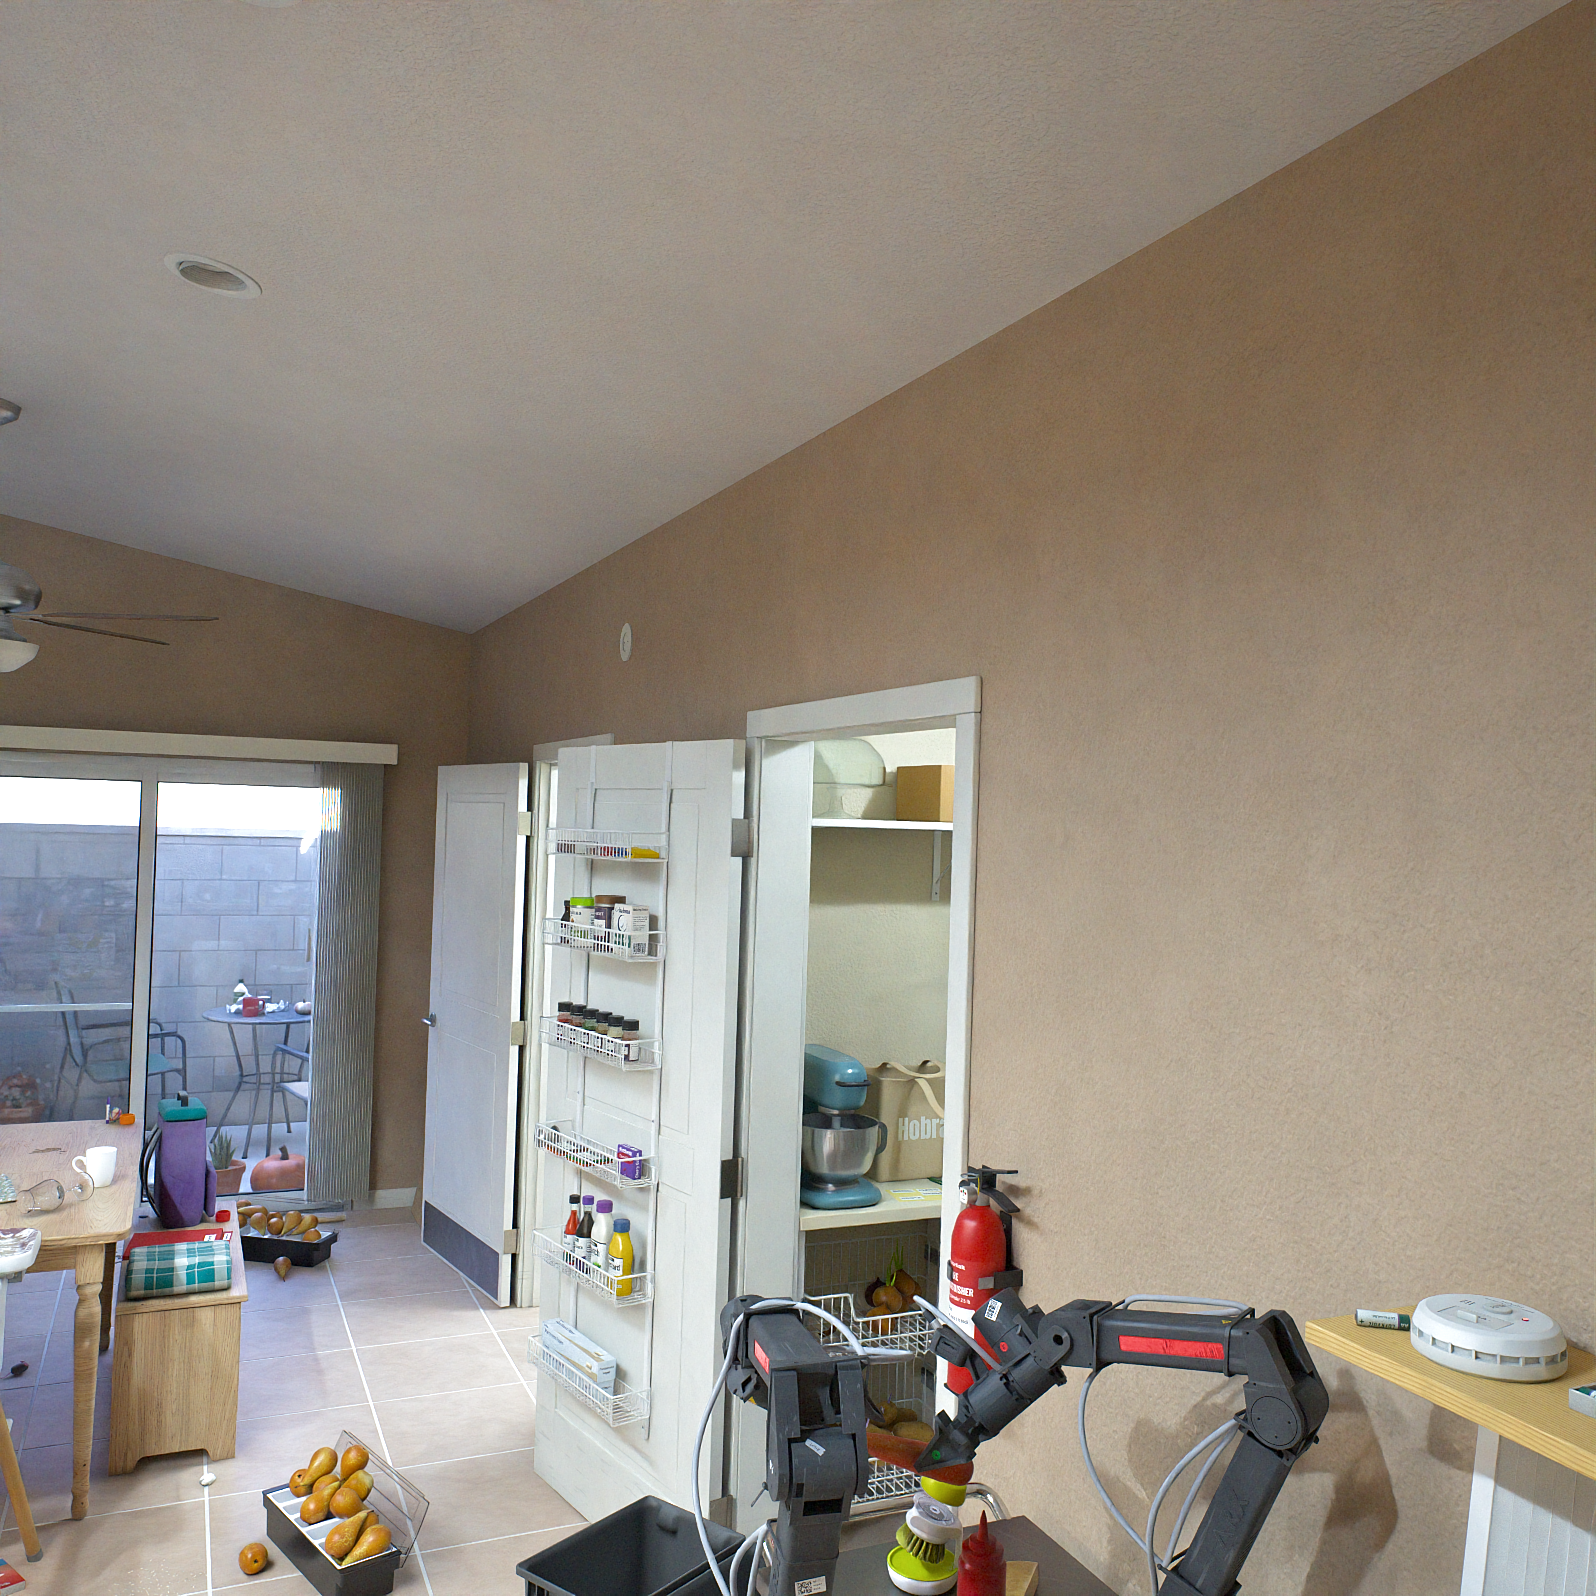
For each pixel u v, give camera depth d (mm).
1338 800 1630
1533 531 1407
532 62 1837
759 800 3262
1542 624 1393
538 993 5265
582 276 2459
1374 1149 1564
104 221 2624
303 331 3003
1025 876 2226
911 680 2599
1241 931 1771
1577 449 1365
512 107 1955
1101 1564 1988
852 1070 3405
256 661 6266
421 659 6557
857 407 2824
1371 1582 1548
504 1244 5206
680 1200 3353
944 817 3652
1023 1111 2208
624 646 4303
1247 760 1771
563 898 3894
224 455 4184
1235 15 1499
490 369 3013
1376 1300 1554
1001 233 2040
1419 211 1553
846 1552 1920
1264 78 1591
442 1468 3945
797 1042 3294
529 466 3684
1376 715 1583
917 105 1768
